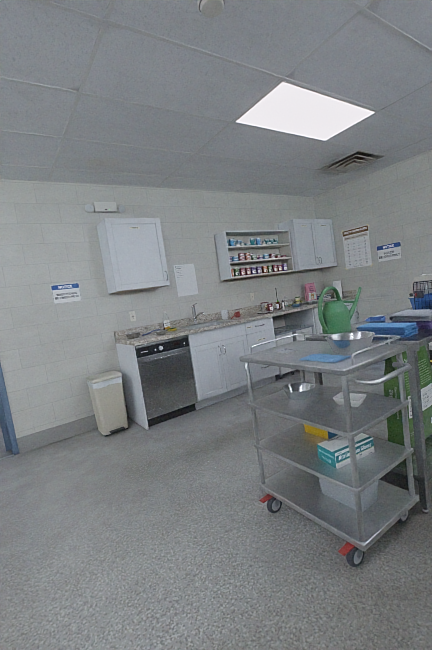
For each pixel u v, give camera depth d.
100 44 1.751
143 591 1.461
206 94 2.338
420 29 1.975
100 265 3.705
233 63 2.053
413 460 1.811
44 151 2.793
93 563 1.669
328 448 1.543
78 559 1.711
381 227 4.793
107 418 3.362
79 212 3.585
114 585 1.515
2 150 2.669
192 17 1.666
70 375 3.523
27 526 2.052
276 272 4.833
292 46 1.978
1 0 1.419
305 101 2.611
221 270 4.531
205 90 2.290
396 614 1.198
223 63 2.043
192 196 4.361
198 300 4.398
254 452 2.588
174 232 4.213
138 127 2.642
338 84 2.443
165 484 2.315
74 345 3.548
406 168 4.379
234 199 4.739
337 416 1.492
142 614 1.350
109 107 2.320
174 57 1.930
